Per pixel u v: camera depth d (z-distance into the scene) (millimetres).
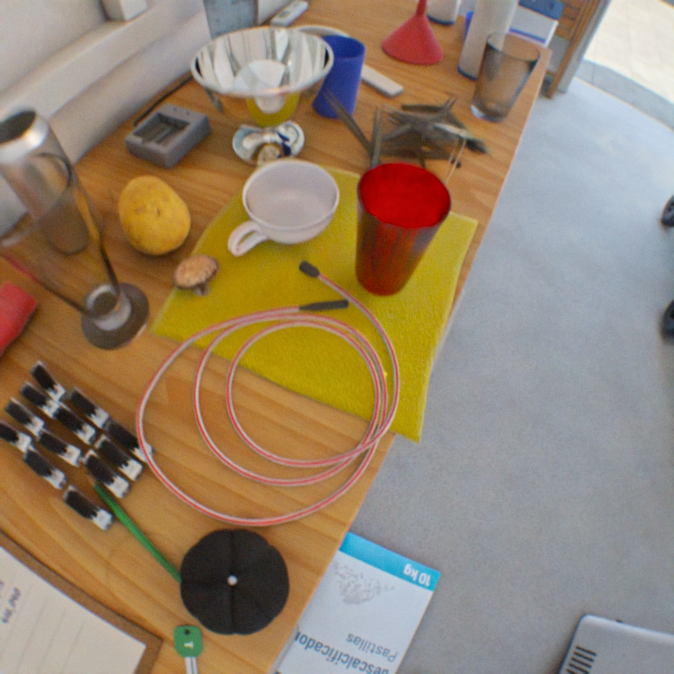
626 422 1290
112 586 294
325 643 905
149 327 400
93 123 495
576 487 1188
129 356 385
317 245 451
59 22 363
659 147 2059
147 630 281
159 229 383
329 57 414
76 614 275
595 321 1464
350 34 675
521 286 1509
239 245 427
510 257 1565
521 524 1136
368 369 391
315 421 370
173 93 571
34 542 301
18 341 383
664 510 1152
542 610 1020
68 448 327
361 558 1026
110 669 259
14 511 310
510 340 1405
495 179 520
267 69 481
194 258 396
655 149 2041
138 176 489
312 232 416
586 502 1166
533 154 1866
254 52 463
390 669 897
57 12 352
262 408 372
